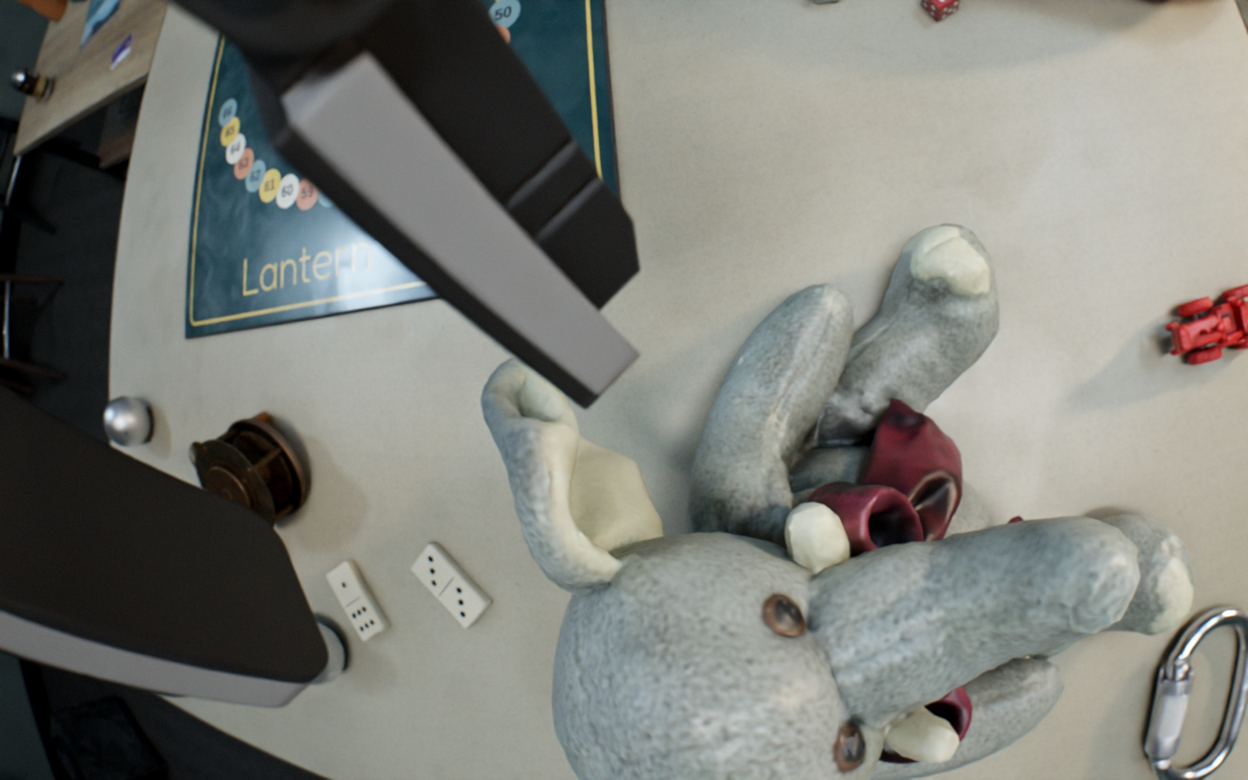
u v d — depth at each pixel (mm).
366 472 340
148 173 452
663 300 330
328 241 380
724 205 336
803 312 251
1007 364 290
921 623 130
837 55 344
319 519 339
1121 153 302
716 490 214
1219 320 249
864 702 124
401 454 338
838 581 144
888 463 215
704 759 105
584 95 364
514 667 296
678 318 327
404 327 357
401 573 321
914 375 262
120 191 1531
